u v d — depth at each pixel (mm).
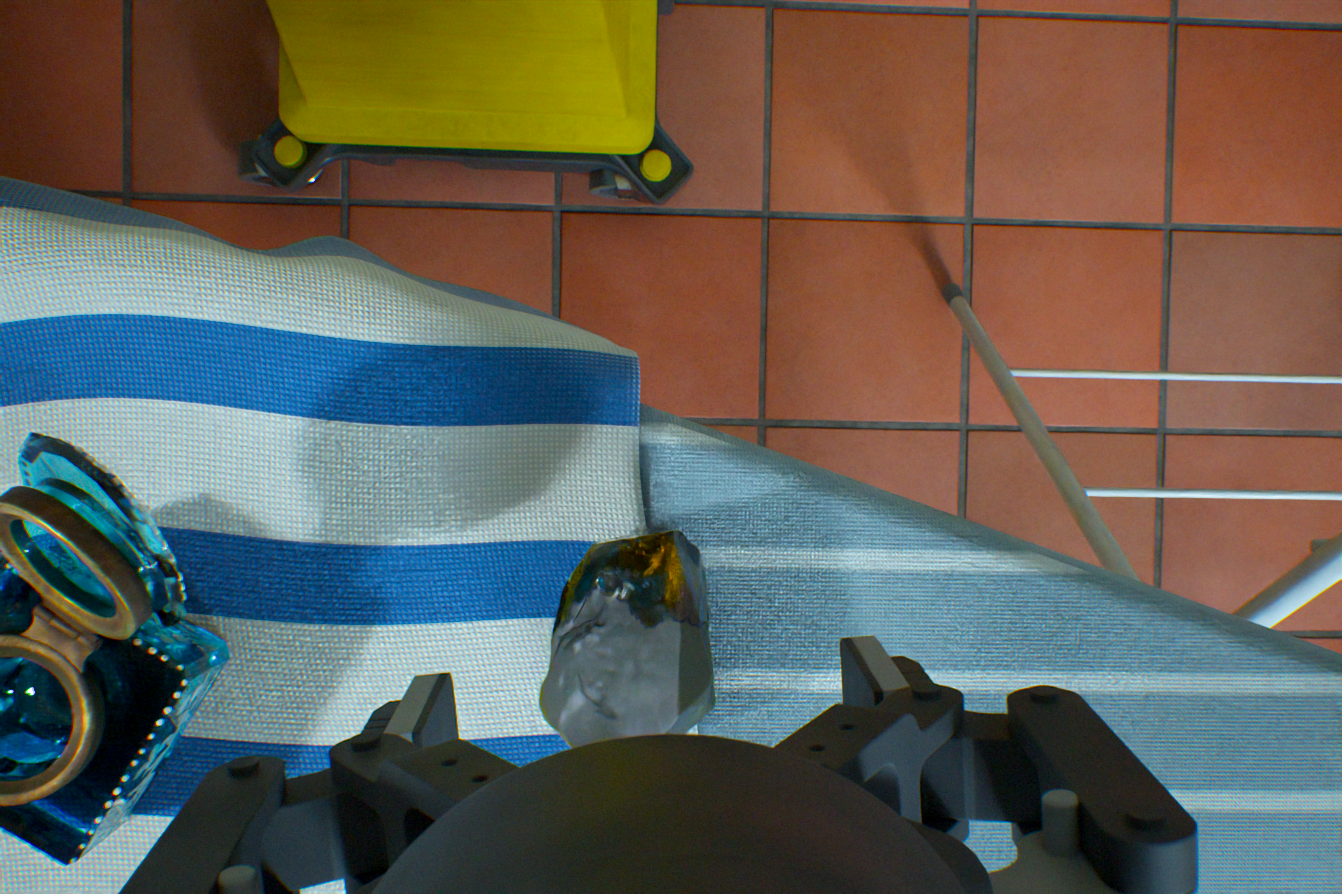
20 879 349
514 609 355
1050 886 162
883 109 1240
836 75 1236
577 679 339
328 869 205
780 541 360
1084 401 1262
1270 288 1270
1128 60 1253
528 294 1224
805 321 1242
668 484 357
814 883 104
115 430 346
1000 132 1248
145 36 1195
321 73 986
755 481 359
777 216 1239
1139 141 1256
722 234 1234
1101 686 367
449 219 1218
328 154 1117
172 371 346
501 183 1219
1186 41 1256
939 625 363
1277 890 372
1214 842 370
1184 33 1256
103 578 269
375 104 1052
